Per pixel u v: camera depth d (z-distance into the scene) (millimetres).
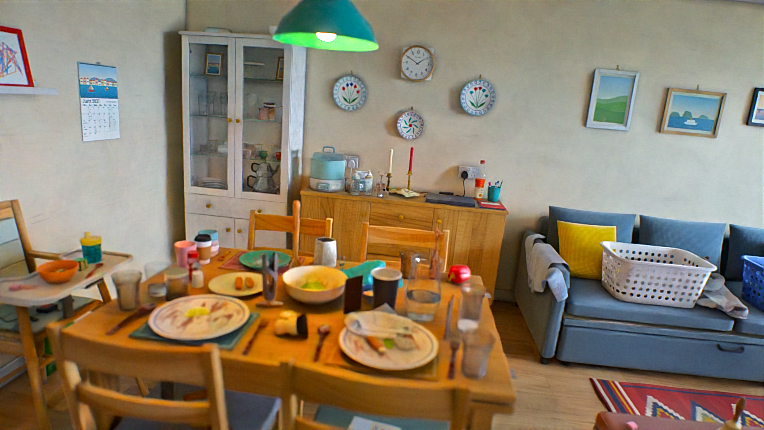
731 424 1422
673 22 2856
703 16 2826
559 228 2913
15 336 1449
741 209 3084
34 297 1359
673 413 2173
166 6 2948
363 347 1176
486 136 3165
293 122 3037
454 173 3251
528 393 2279
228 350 1129
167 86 3072
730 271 2923
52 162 2158
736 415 1415
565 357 2505
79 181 2352
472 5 2971
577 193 3188
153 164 3010
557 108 3067
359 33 1174
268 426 1298
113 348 906
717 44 2855
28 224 2052
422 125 3171
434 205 2892
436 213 2915
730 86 2906
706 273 2349
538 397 2251
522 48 3001
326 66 3171
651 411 2181
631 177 3119
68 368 968
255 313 1328
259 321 1292
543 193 3214
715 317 2376
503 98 3091
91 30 2312
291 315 1310
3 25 1808
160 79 2981
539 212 3250
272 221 2042
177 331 1163
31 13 1936
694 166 3053
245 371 1152
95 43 2352
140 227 2937
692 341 2401
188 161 3092
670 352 2428
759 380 2412
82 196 2386
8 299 1333
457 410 865
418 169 3273
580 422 2077
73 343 928
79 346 925
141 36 2729
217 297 1364
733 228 2930
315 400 895
